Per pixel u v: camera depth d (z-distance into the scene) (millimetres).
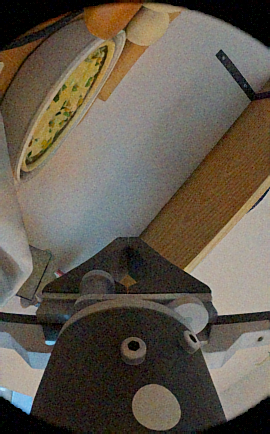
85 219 512
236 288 737
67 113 250
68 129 330
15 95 141
